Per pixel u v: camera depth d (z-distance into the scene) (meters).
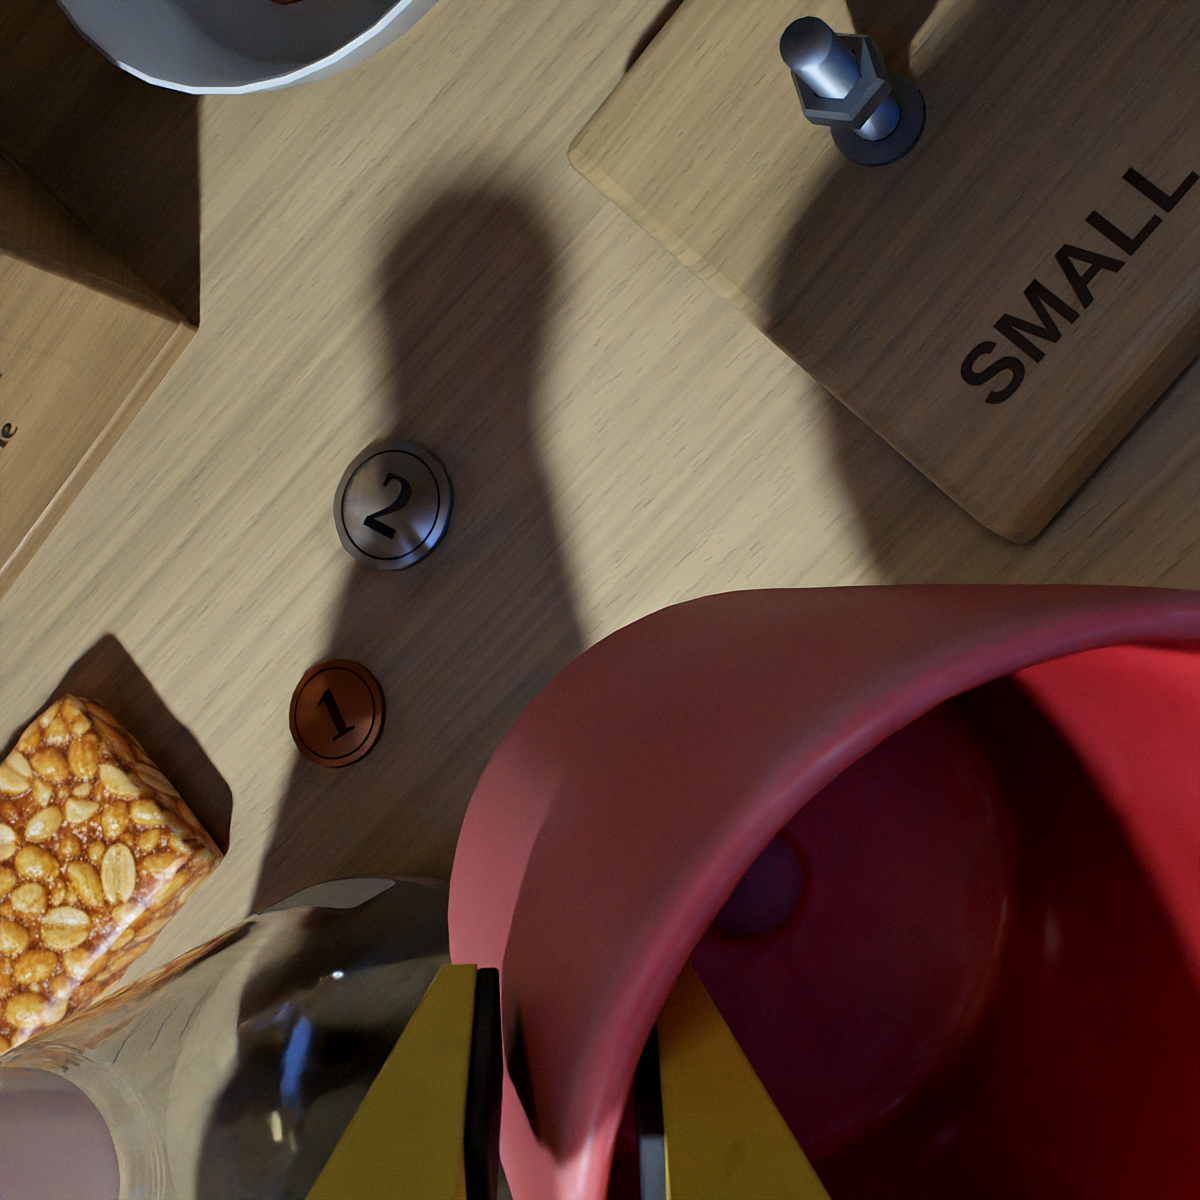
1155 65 0.349
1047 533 0.372
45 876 0.425
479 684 0.410
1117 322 0.347
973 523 0.377
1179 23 0.348
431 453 0.419
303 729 0.422
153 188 0.452
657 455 0.401
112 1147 0.296
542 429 0.411
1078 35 0.355
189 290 0.445
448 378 0.420
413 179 0.428
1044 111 0.355
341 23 0.433
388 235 0.429
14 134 0.467
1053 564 0.371
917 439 0.357
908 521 0.381
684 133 0.380
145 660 0.439
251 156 0.443
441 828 0.410
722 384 0.398
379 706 0.416
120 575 0.444
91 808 0.423
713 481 0.396
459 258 0.422
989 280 0.356
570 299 0.412
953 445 0.355
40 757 0.429
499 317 0.417
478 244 0.421
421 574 0.417
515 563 0.410
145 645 0.440
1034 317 0.352
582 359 0.409
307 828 0.421
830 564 0.386
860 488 0.386
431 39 0.430
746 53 0.377
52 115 0.464
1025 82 0.357
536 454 0.411
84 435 0.439
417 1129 0.190
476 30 0.426
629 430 0.404
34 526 0.447
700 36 0.381
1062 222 0.352
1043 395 0.350
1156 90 0.349
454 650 0.413
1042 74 0.356
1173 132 0.347
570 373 0.410
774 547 0.390
